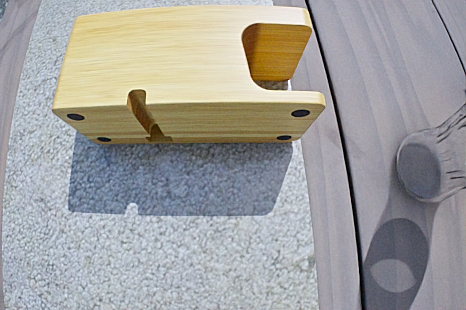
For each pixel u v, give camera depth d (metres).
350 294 0.153
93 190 0.170
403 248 0.159
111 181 0.171
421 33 0.205
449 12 0.215
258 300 0.152
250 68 0.173
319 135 0.180
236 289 0.154
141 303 0.152
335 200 0.169
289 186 0.170
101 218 0.165
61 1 0.214
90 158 0.175
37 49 0.200
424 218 0.164
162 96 0.120
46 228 0.163
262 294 0.153
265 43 0.147
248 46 0.148
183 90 0.121
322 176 0.173
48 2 0.215
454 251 0.157
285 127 0.149
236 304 0.152
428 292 0.150
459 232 0.160
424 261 0.156
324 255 0.160
